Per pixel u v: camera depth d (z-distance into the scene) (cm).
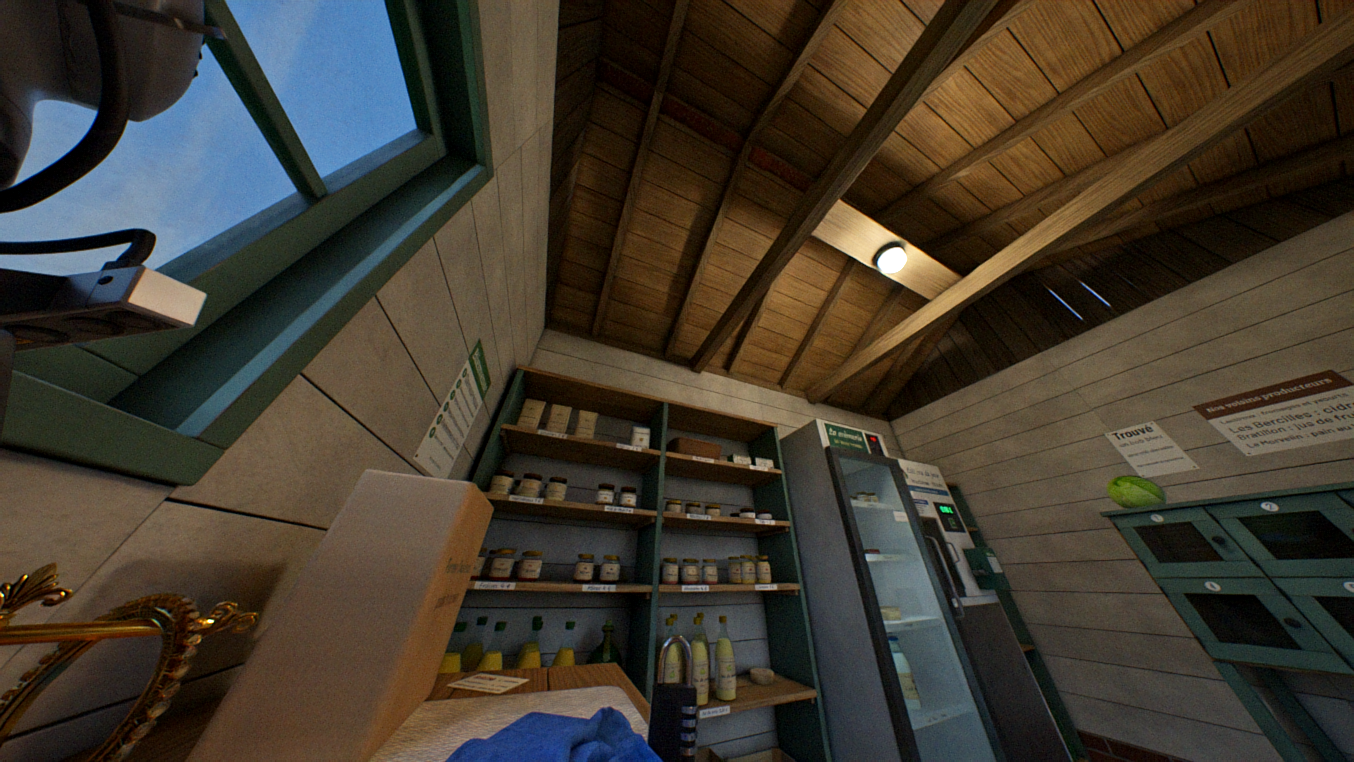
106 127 11.9
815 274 227.6
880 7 109.9
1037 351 215.8
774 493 177.4
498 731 29.5
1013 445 216.8
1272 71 91.3
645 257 200.0
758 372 265.9
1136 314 175.2
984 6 78.7
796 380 278.4
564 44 94.8
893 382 303.4
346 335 42.6
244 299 34.1
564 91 108.2
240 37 27.6
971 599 155.1
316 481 43.3
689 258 205.5
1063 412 196.1
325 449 43.7
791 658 135.7
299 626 26.1
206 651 32.4
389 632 28.3
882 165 173.2
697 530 169.5
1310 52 85.8
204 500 29.3
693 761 26.1
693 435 203.4
